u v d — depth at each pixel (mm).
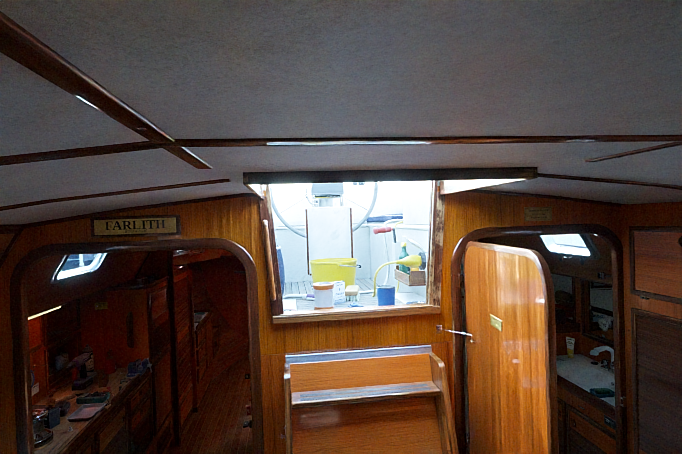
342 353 1771
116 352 3014
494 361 1516
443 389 1648
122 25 262
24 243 1635
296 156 812
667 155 919
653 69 378
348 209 2931
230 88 391
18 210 1224
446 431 1647
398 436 1684
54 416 2142
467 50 320
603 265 2424
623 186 1460
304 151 757
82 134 527
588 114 544
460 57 334
